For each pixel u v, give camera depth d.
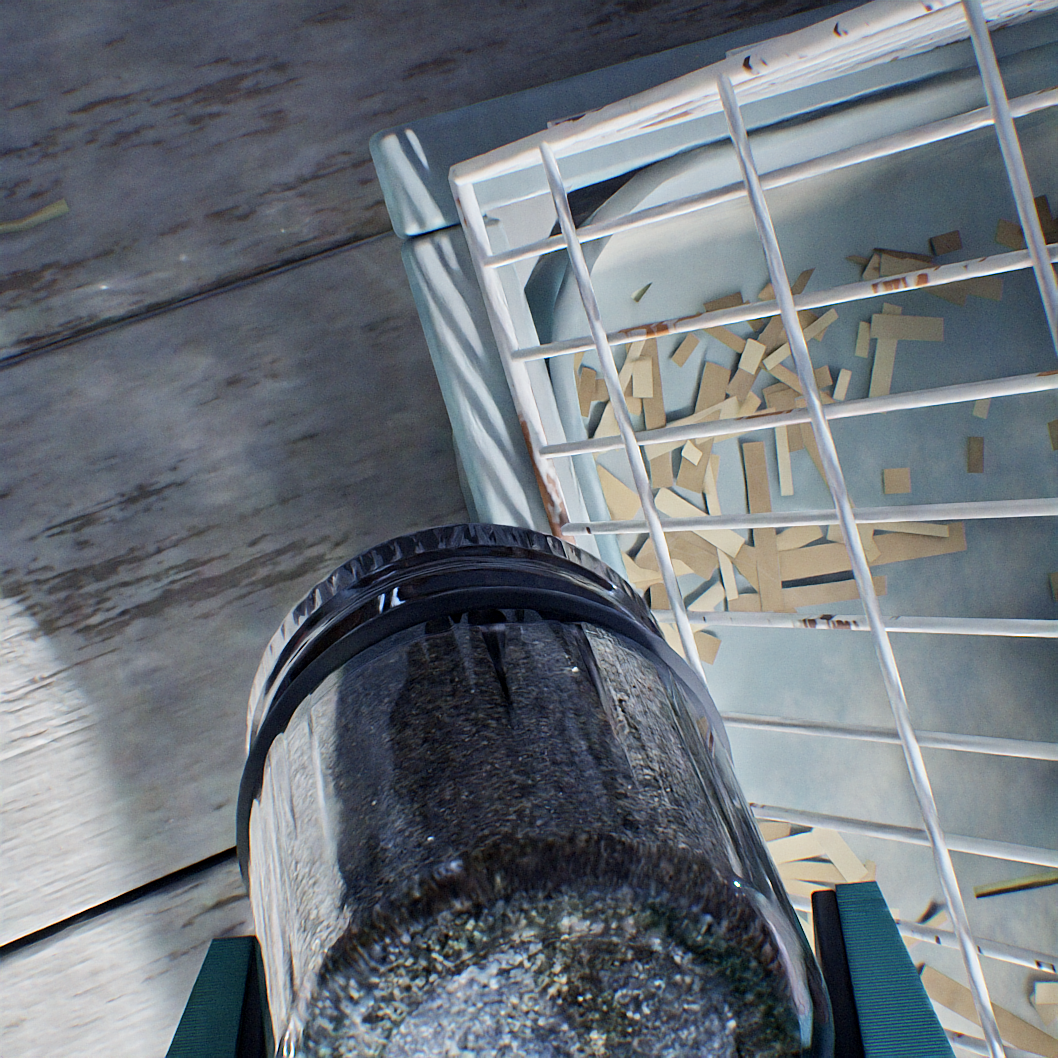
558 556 0.223
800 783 0.525
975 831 0.541
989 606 0.543
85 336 0.894
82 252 0.474
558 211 0.376
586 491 0.420
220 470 0.484
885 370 0.534
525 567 0.219
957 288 0.540
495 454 0.414
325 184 0.492
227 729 0.484
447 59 0.502
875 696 0.532
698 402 0.517
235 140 0.485
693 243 0.514
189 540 0.481
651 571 0.512
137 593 0.477
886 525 0.533
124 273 0.477
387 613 0.210
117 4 0.477
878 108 0.442
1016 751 0.313
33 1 0.471
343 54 0.494
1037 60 0.454
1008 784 0.544
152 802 0.478
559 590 0.218
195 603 0.482
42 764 0.470
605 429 0.509
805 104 0.437
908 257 0.536
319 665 0.210
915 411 0.537
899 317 0.535
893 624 0.330
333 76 0.493
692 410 0.517
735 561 0.519
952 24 0.377
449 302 0.411
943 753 0.538
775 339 0.524
